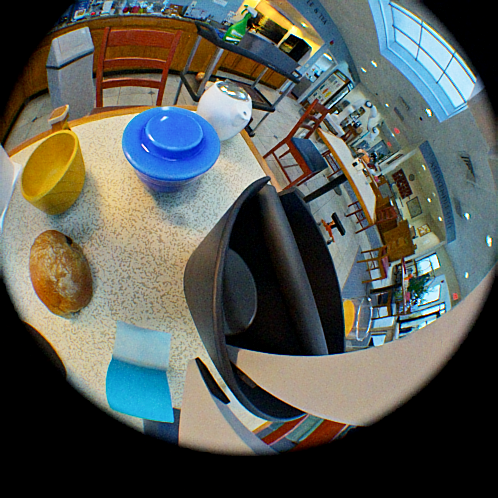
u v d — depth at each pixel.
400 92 1.740
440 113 0.769
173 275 0.155
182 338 0.117
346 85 3.237
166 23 0.734
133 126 0.128
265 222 0.088
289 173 1.808
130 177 0.175
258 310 0.177
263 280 0.188
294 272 0.076
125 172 0.172
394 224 3.272
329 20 1.404
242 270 0.202
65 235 0.078
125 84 0.428
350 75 3.599
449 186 1.303
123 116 0.200
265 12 1.528
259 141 1.782
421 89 0.918
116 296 0.101
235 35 0.479
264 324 0.150
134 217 0.158
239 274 0.197
